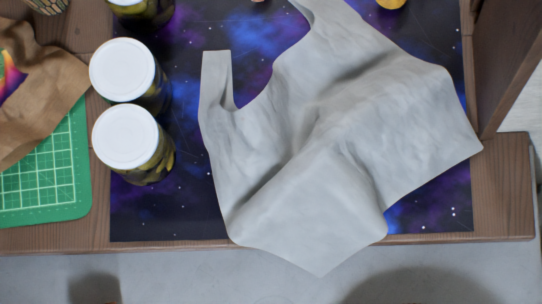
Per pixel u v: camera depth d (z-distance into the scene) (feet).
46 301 4.636
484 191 4.308
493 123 4.039
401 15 4.505
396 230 4.299
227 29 4.563
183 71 4.538
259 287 4.565
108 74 4.097
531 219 4.265
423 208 4.309
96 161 4.488
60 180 4.475
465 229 4.274
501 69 3.636
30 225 4.451
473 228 4.272
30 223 4.444
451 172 4.332
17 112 4.522
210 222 4.377
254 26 4.555
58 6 4.562
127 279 4.626
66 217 4.436
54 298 4.636
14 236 4.446
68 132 4.521
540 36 2.941
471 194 4.304
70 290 4.638
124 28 4.608
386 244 4.357
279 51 4.519
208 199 4.400
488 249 4.512
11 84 4.458
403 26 4.493
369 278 4.530
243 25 4.561
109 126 4.048
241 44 4.542
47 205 4.456
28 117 4.541
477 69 4.301
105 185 4.460
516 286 4.466
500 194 4.299
